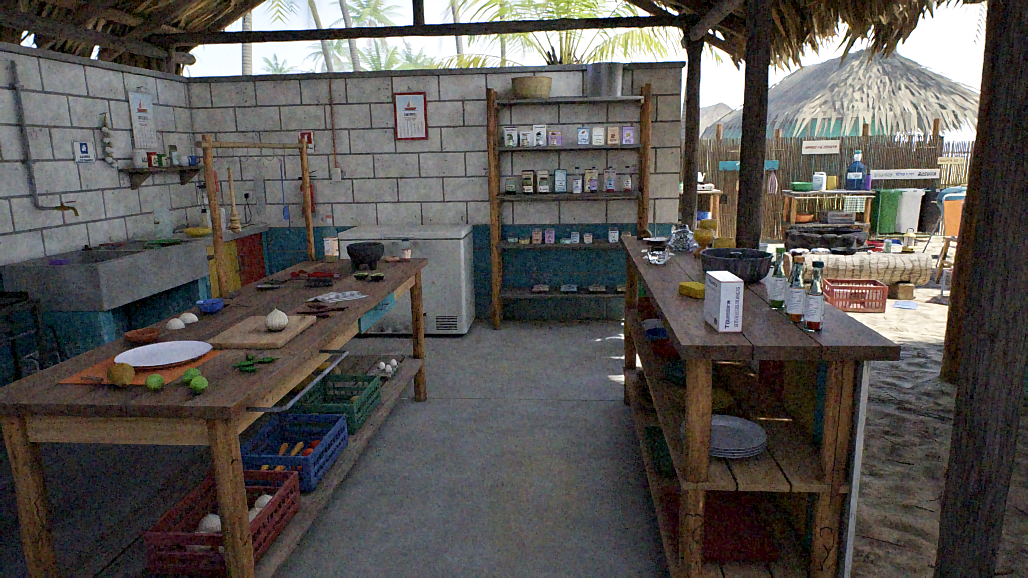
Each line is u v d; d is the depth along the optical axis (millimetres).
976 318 1541
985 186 1502
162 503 2364
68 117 4399
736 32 4978
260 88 5713
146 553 1937
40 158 4167
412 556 2476
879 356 1643
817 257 6424
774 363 2428
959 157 10409
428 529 2651
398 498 2895
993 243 1493
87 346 3902
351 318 2566
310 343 2197
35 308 3382
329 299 2849
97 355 2112
